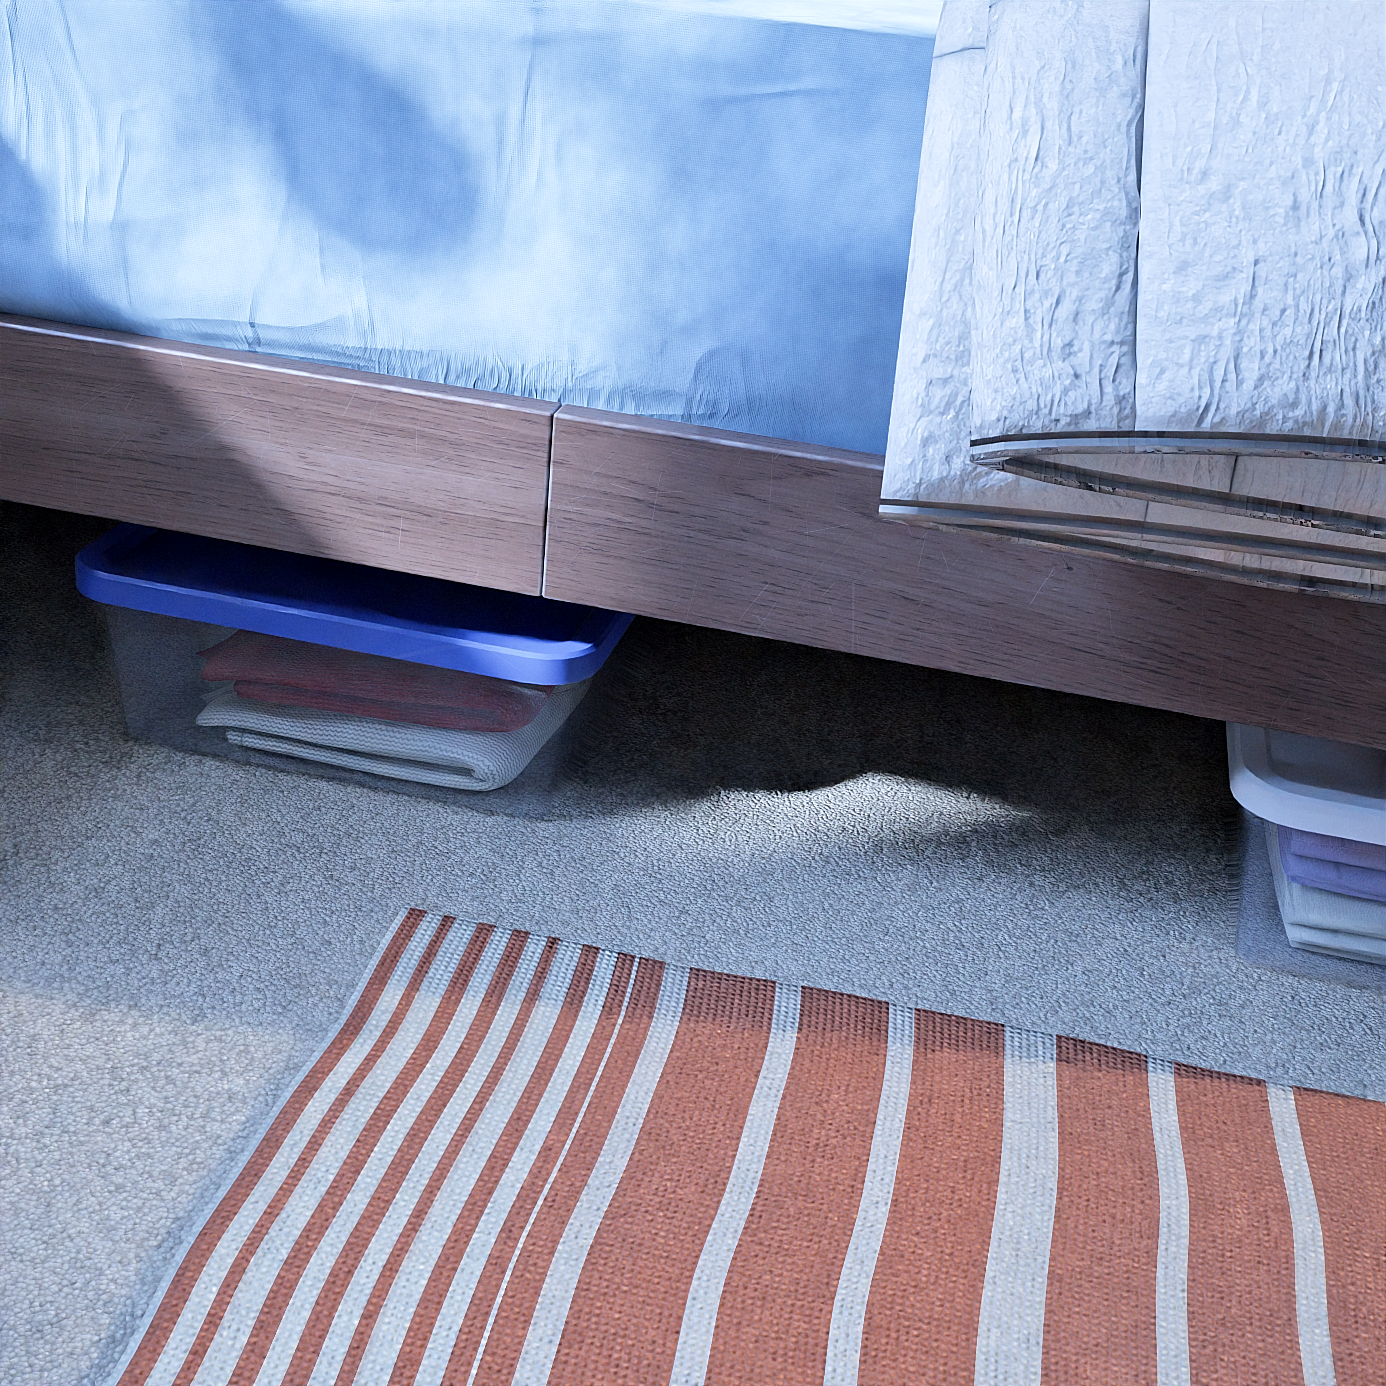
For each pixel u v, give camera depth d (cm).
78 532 182.5
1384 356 93.9
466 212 118.1
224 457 125.9
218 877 129.7
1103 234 95.9
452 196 118.0
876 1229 102.9
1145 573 114.4
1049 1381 94.1
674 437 117.8
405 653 133.1
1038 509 104.6
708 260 114.1
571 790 145.4
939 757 156.2
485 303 119.2
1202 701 116.9
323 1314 93.6
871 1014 121.1
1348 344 93.9
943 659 119.8
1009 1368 94.6
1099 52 97.3
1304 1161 111.7
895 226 108.5
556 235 117.1
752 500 118.3
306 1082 109.7
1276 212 93.7
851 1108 112.2
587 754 151.0
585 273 117.3
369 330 121.0
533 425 119.7
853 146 109.1
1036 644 117.9
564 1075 112.5
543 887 132.4
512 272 118.5
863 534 117.5
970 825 146.2
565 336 118.7
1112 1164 109.8
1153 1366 95.6
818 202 110.0
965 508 104.3
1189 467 100.6
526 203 117.0
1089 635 116.8
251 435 124.7
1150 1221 105.6
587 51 111.7
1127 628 116.1
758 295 113.8
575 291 117.8
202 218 121.8
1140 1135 112.5
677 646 171.4
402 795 142.3
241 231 121.5
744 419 119.5
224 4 115.4
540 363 119.7
